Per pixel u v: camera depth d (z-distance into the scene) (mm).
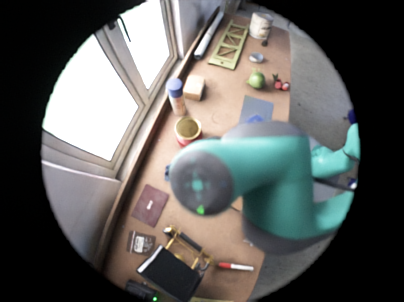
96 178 503
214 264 516
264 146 140
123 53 485
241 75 807
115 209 522
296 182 139
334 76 2040
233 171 122
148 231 552
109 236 518
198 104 739
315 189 701
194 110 728
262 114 724
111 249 524
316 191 698
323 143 1631
